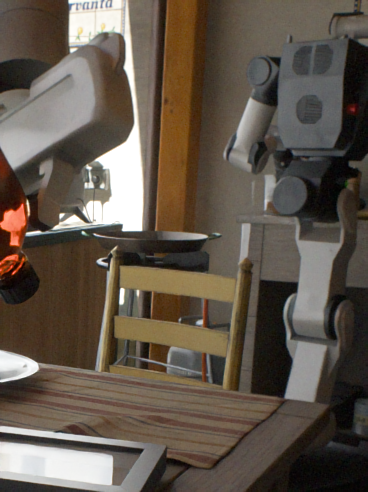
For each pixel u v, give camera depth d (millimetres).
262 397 1338
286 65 2569
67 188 648
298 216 2591
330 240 2720
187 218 4004
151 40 3946
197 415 1240
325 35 3735
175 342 2001
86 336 3901
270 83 2726
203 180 4123
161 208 4025
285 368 3947
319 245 2733
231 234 4105
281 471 1087
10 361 1429
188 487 969
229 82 3975
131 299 3511
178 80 3871
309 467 2796
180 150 3927
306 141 2584
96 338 3992
